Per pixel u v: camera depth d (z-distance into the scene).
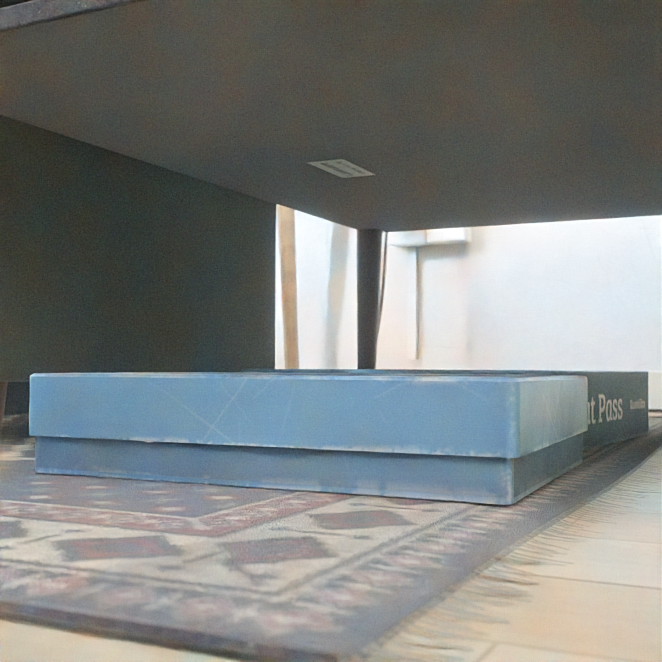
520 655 0.187
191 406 0.421
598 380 0.638
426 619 0.214
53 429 0.455
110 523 0.317
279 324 1.605
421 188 0.776
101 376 0.444
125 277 0.711
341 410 0.389
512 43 0.426
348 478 0.390
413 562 0.261
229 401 0.413
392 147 0.632
